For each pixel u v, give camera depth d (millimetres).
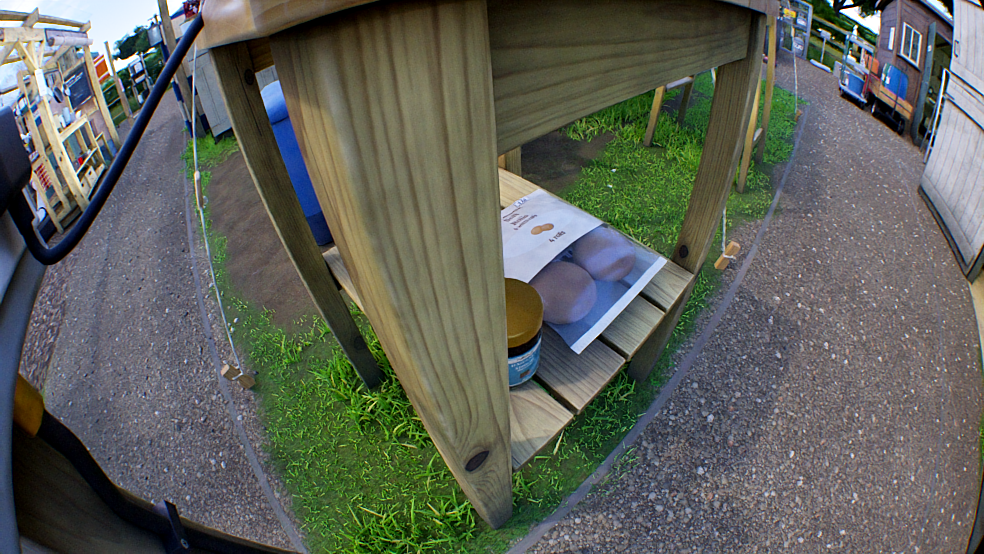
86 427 636
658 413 691
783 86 2461
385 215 90
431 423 204
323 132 76
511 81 108
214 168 1765
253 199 1420
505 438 253
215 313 974
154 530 113
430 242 106
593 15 114
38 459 54
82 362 825
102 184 88
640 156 1391
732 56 243
